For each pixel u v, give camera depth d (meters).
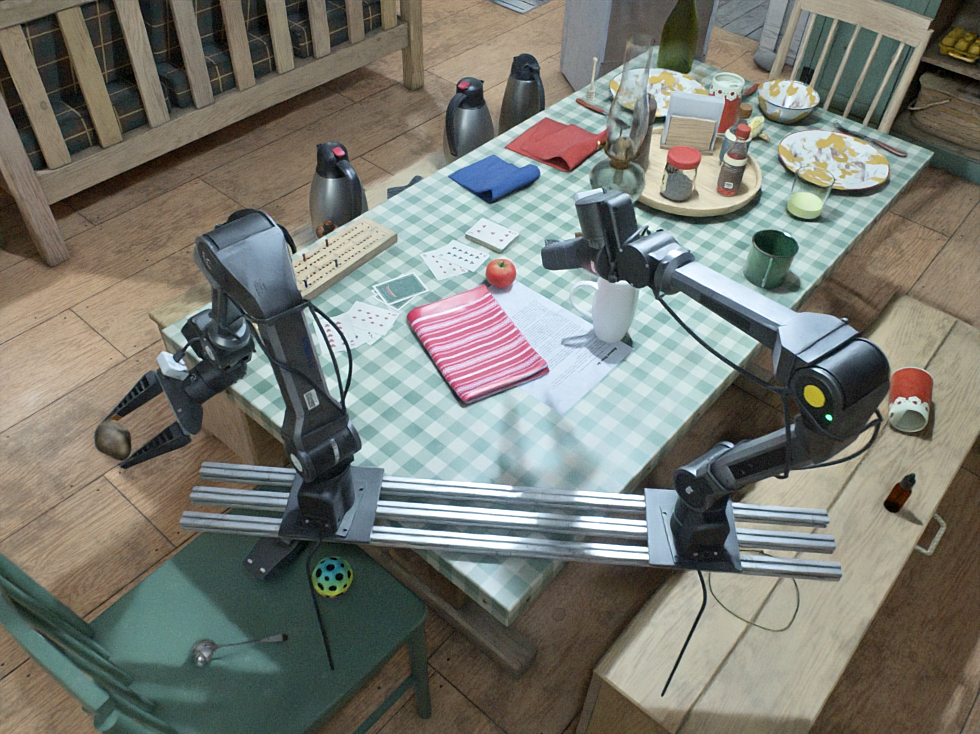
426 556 1.173
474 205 1.721
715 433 2.297
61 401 2.275
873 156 1.889
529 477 1.239
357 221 1.632
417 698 1.641
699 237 1.678
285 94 3.070
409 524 1.172
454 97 2.149
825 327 0.835
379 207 1.702
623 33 3.233
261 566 1.408
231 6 2.720
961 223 3.065
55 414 2.242
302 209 2.945
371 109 3.458
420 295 1.516
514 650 1.768
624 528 1.159
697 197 1.728
